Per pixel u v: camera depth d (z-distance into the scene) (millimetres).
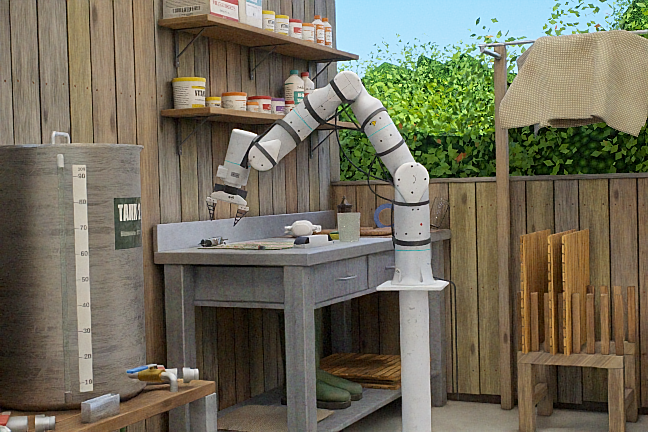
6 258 2587
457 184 4772
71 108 3245
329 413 3824
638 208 4412
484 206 4718
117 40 3472
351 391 4071
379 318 4978
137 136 3572
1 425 2177
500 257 4609
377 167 5576
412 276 3369
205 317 3974
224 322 4104
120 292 2663
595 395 4526
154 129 3668
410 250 3373
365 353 5017
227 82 4147
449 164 5882
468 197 4750
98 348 2613
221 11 3700
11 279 2583
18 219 2568
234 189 3564
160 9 3712
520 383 4183
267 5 4474
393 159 3450
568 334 4046
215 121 4056
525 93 4238
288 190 4641
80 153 2581
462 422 4400
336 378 4120
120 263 2664
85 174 2588
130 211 2705
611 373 4018
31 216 2561
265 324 4421
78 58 3279
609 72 4064
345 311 4920
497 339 4716
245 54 4286
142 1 3608
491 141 5896
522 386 4180
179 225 3749
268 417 3782
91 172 2597
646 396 4428
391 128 3449
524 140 5650
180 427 3633
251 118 3938
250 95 4322
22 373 2581
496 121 4592
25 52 3054
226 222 4062
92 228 2600
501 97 4578
